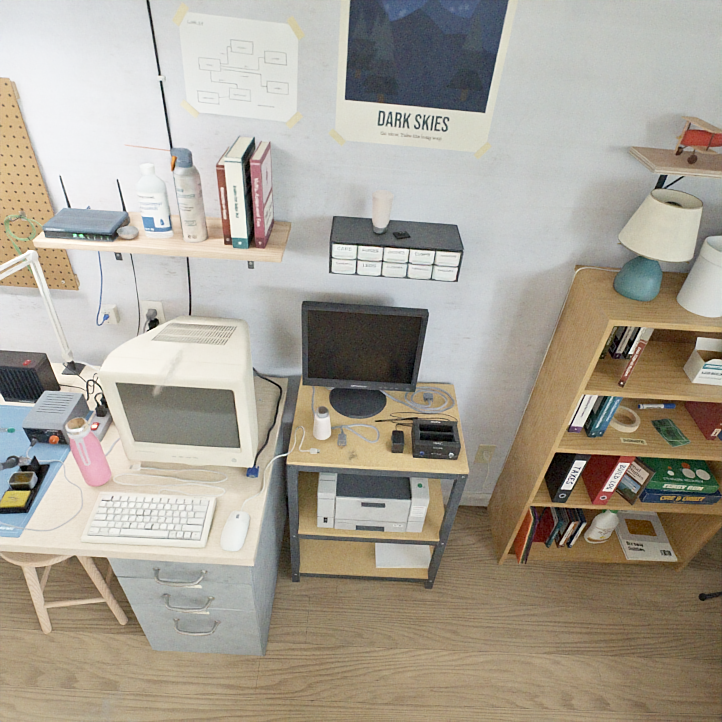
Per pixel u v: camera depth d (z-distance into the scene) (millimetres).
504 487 2114
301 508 1858
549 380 1715
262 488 1459
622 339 1578
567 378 1574
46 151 1376
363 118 1312
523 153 1362
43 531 1306
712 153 1212
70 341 1792
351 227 1428
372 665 1795
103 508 1337
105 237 1307
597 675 1816
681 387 1543
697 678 1829
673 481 1840
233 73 1250
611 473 1756
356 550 2038
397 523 1759
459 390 1910
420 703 1712
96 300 1680
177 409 1317
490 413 1984
